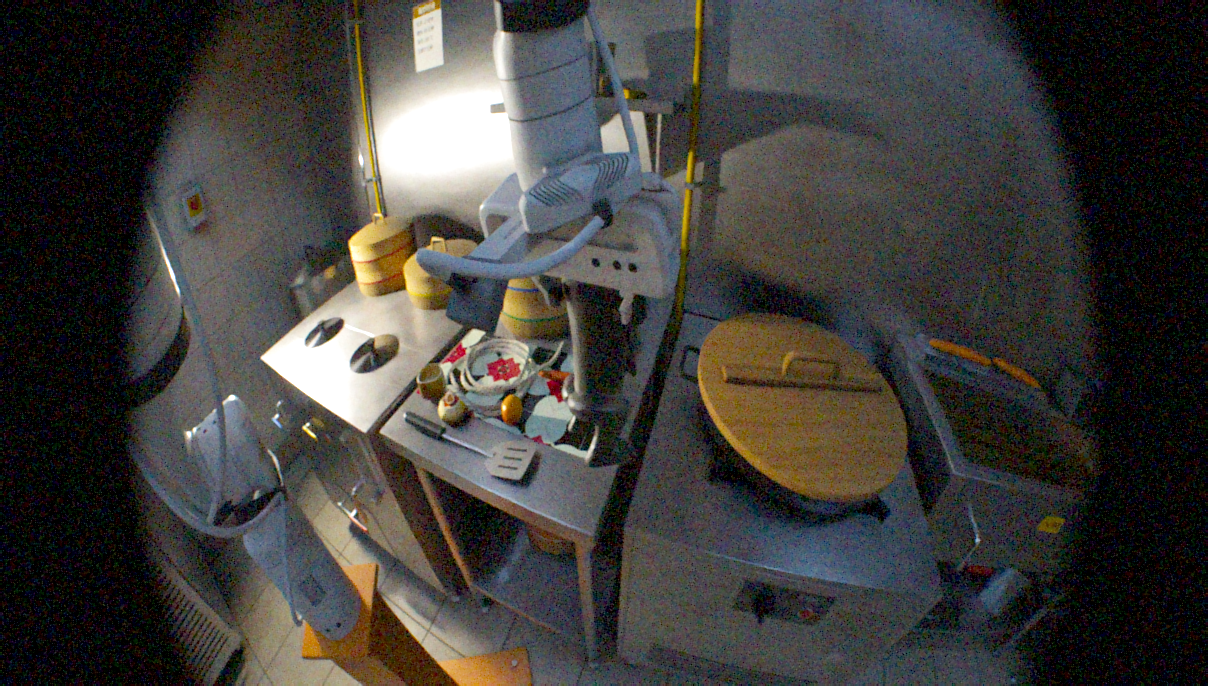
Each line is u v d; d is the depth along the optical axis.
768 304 1.063
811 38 0.674
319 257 1.267
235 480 0.230
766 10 0.682
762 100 0.801
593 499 0.623
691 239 1.058
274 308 1.374
